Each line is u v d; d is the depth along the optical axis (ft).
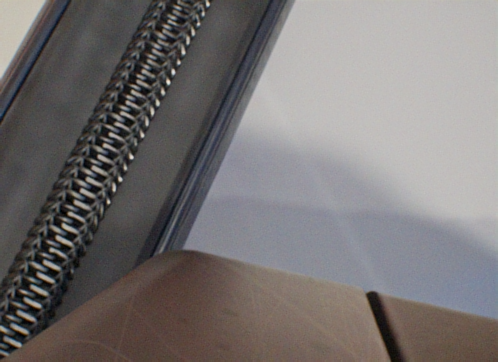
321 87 0.810
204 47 0.414
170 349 0.224
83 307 0.240
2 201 0.371
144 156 0.392
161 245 0.386
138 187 0.387
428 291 0.775
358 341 0.250
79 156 0.380
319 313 0.259
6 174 0.374
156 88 0.403
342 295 0.272
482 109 0.843
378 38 0.840
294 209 0.769
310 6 0.833
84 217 0.374
